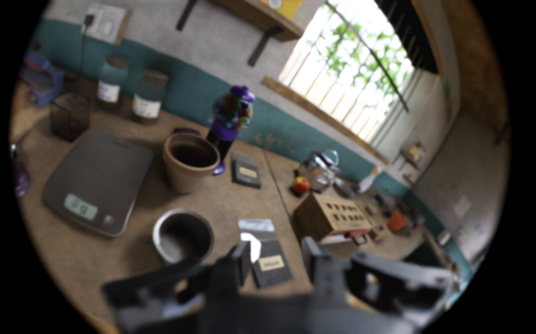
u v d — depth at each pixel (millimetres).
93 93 344
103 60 369
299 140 737
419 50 746
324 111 684
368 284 52
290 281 233
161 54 432
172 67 464
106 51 359
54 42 209
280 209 415
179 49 441
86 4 219
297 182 515
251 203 380
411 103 978
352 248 395
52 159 132
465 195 859
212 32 439
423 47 681
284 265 255
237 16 429
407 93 1026
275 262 254
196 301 54
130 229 175
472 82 659
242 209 347
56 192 103
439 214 1143
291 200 478
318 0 436
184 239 216
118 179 211
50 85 160
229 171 445
